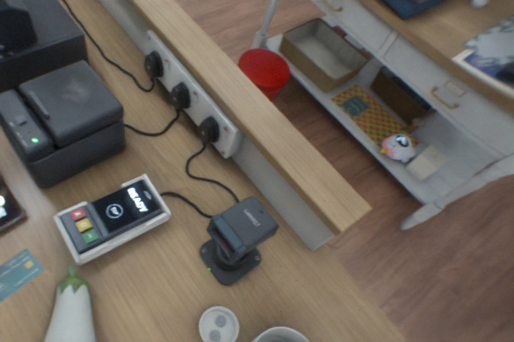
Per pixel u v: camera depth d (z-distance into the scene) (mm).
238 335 603
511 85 1229
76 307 534
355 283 676
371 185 1953
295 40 2096
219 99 650
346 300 658
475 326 1662
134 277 622
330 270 681
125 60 855
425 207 1656
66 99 614
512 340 1659
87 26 890
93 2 935
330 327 631
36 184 677
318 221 631
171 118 795
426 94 1413
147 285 619
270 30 2438
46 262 613
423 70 1380
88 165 691
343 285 670
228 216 493
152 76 762
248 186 742
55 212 657
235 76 674
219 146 720
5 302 575
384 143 1782
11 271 598
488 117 1291
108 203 631
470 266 1805
